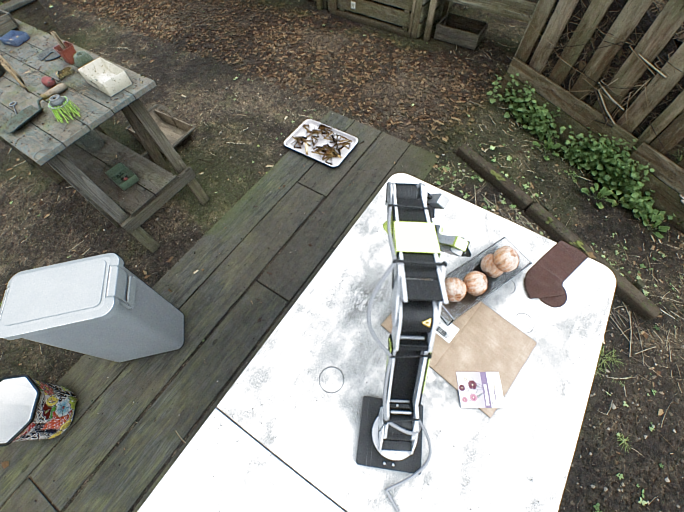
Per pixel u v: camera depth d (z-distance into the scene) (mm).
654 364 1483
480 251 945
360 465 686
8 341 1554
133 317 1163
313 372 782
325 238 1843
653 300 1642
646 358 1497
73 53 1371
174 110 2421
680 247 1788
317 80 2591
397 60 2735
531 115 2261
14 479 1271
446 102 2439
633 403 1401
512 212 1924
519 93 2331
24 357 1514
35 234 1871
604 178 1956
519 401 745
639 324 1579
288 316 852
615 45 1718
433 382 769
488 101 2449
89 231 1876
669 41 1581
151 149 1770
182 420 1387
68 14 3250
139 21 3144
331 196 1993
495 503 650
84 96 1271
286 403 748
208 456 696
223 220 1912
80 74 1350
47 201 2002
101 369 1492
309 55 2771
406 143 2219
